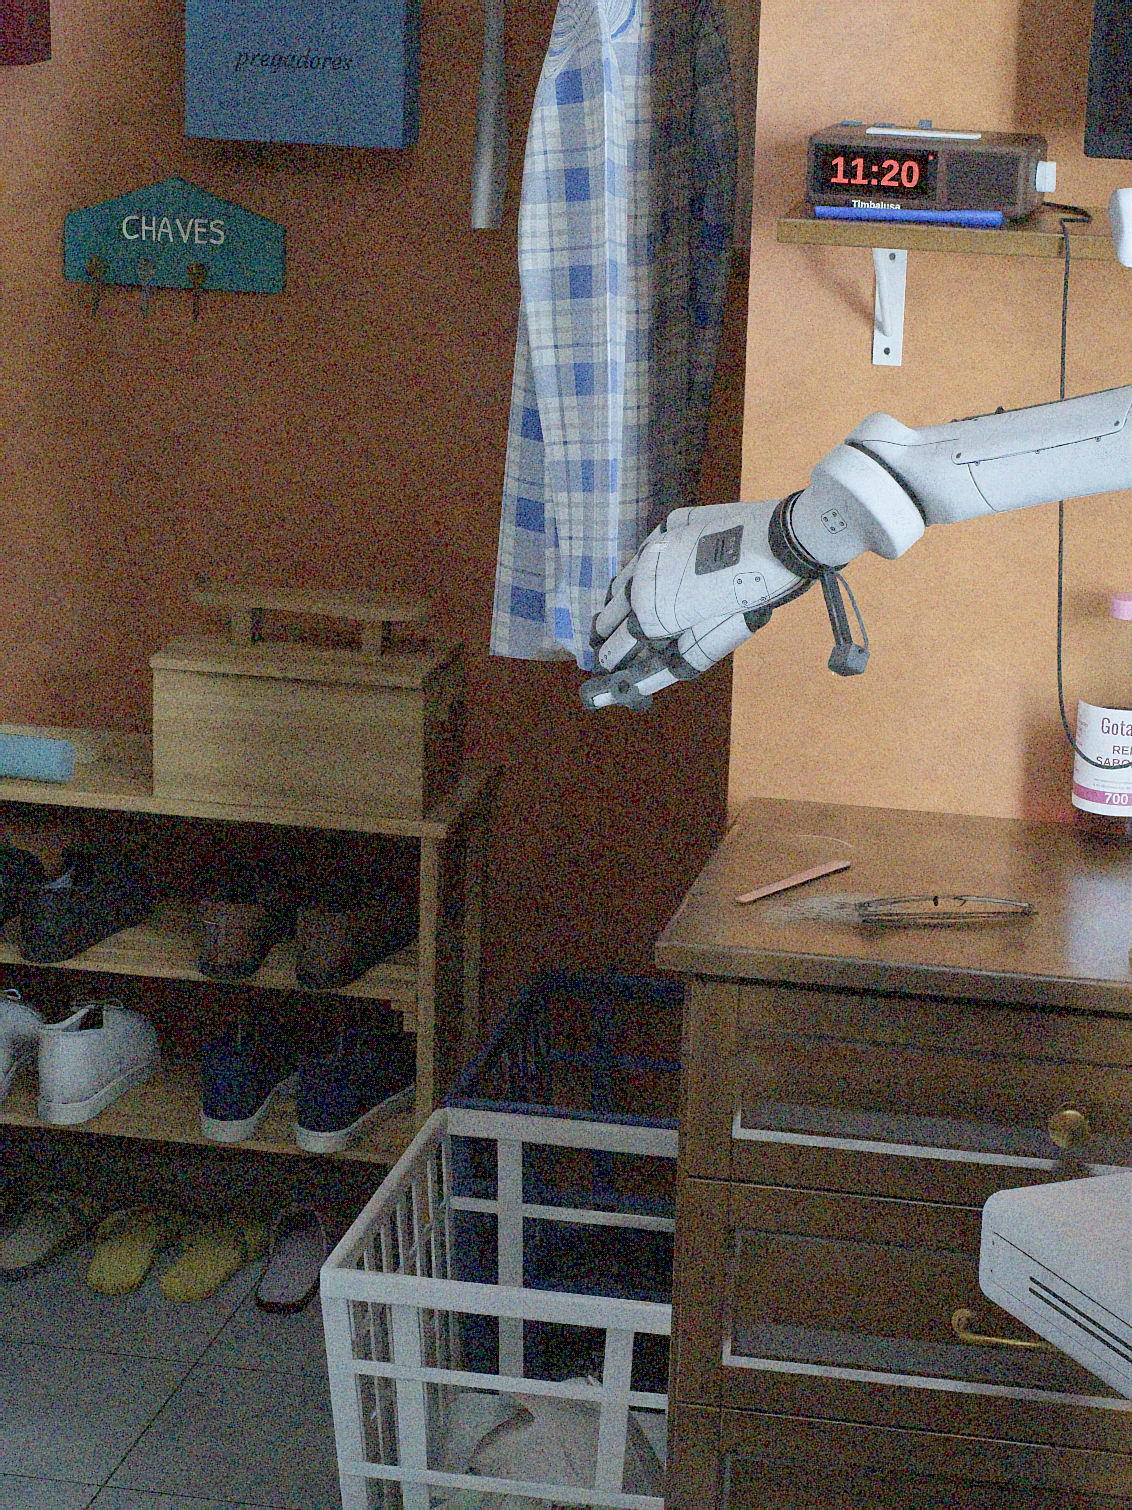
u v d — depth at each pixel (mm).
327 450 4510
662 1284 4364
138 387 4539
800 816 3333
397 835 4576
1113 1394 3028
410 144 4351
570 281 3447
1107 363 3260
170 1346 4389
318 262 4457
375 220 4431
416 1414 3723
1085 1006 2930
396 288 4446
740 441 4407
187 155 4458
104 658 4631
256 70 4328
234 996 4705
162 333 4517
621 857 4559
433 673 4298
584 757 4538
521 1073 4464
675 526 2905
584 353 3448
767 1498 3105
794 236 3096
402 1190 3935
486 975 4631
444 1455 4125
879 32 3231
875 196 3127
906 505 2716
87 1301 4505
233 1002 4707
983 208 3106
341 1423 3744
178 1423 4195
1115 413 2598
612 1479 3702
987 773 3368
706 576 2844
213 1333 4428
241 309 4490
